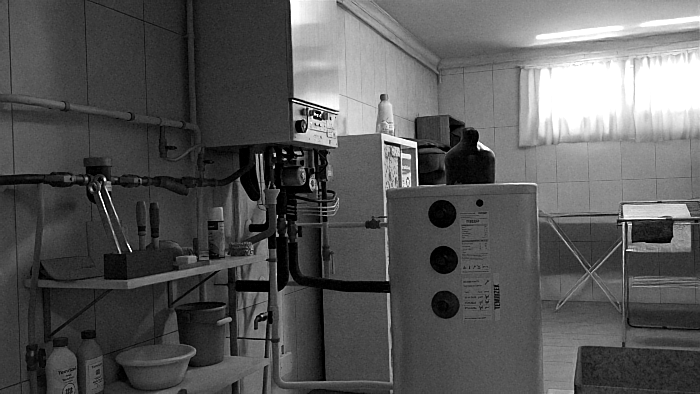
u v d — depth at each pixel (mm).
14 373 1861
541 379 2433
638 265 6295
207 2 2678
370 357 3635
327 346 3730
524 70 6585
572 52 6483
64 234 2051
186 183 2399
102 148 2221
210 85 2677
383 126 4061
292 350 3530
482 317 2288
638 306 6092
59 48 2056
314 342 3802
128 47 2362
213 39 2669
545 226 6607
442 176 4613
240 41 2623
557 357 4313
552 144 6497
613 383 881
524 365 2340
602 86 6326
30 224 1929
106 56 2253
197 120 2702
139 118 2297
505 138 6742
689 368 847
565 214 5862
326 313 3730
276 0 2561
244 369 2339
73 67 2109
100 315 2187
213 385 2146
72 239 2081
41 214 1811
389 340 3612
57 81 2044
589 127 6348
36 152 1958
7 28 1875
